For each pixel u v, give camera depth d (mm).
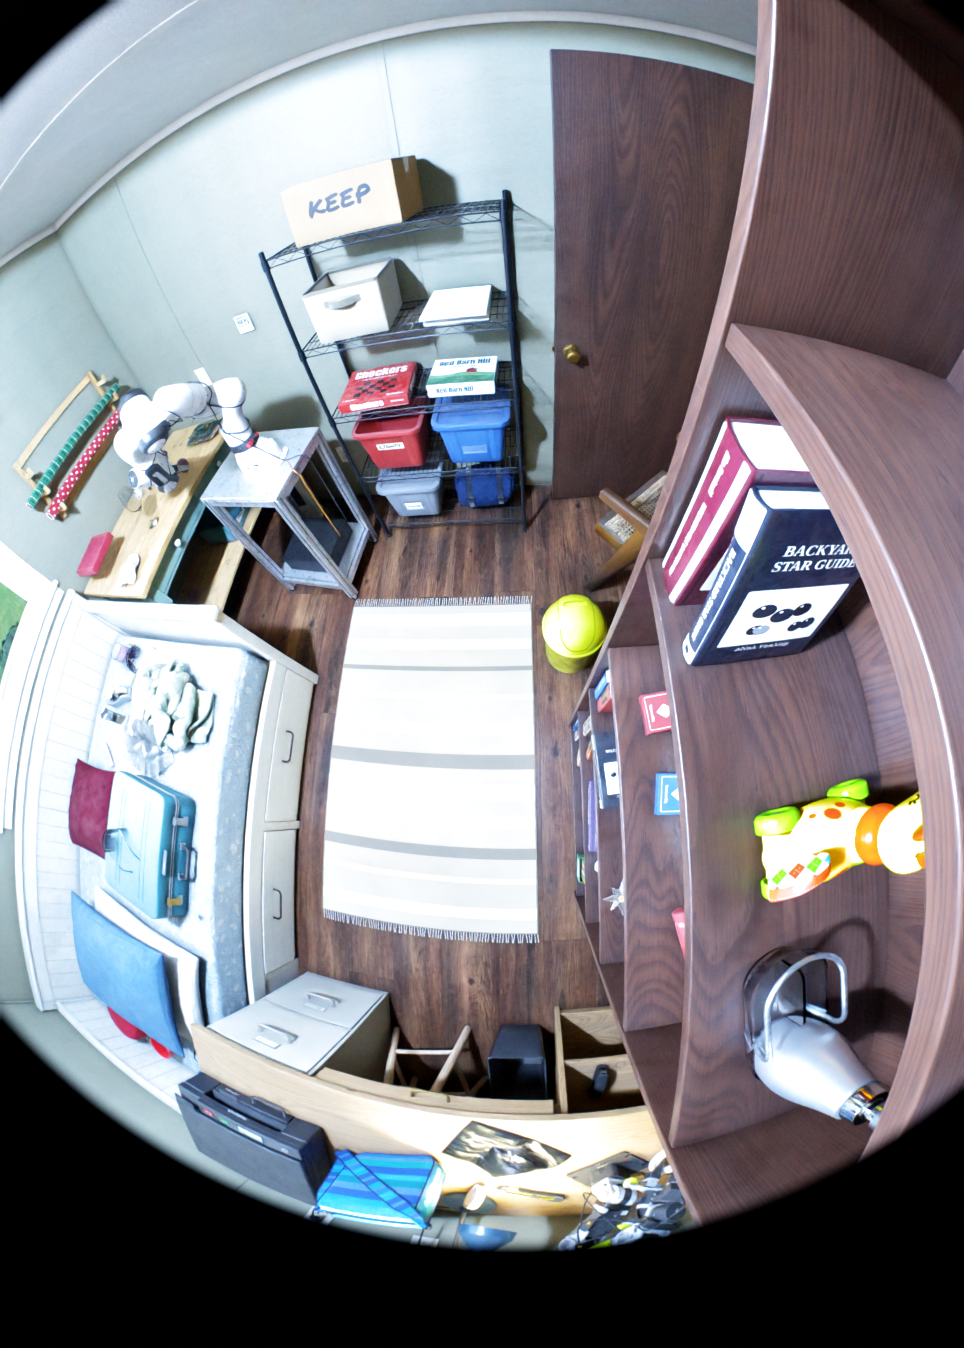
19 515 745
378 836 1295
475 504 1977
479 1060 719
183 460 1333
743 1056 124
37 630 811
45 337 703
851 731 293
